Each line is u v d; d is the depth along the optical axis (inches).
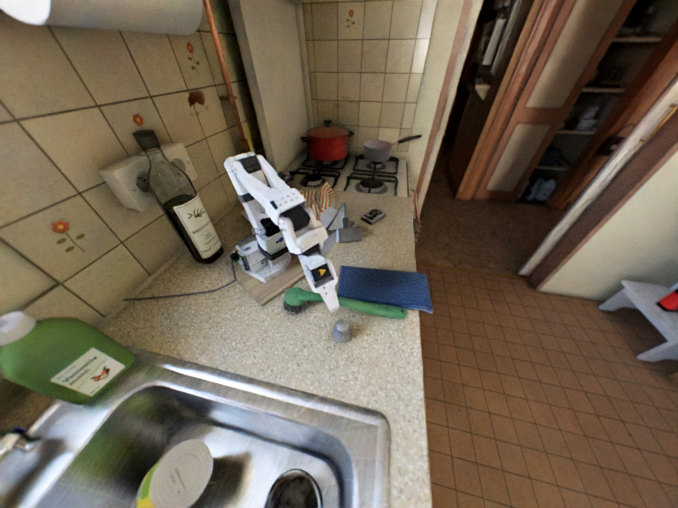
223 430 17.00
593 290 58.35
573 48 65.24
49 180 13.04
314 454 15.93
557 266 55.95
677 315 45.56
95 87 14.44
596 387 44.42
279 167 36.06
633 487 34.20
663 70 63.60
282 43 32.55
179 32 14.56
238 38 23.83
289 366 14.39
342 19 35.01
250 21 25.29
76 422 12.16
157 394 14.30
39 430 11.90
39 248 13.02
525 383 44.98
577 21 61.88
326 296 13.81
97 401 12.89
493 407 41.95
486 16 120.79
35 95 12.08
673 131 36.85
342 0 33.66
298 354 14.96
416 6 32.45
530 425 39.92
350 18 34.75
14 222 12.05
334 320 16.86
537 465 36.05
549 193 97.56
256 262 18.64
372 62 37.63
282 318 16.99
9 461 11.00
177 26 13.84
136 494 14.40
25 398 13.09
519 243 77.94
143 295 18.64
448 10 32.26
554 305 58.82
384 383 13.64
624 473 35.34
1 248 11.99
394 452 11.28
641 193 41.86
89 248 15.32
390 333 16.07
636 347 50.41
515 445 37.89
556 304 59.06
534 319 55.75
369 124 43.90
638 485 34.36
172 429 16.48
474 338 52.09
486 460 36.51
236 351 15.12
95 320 16.26
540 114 76.56
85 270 15.28
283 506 13.97
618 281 55.03
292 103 37.94
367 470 10.73
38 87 12.14
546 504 32.94
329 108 43.59
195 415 17.05
